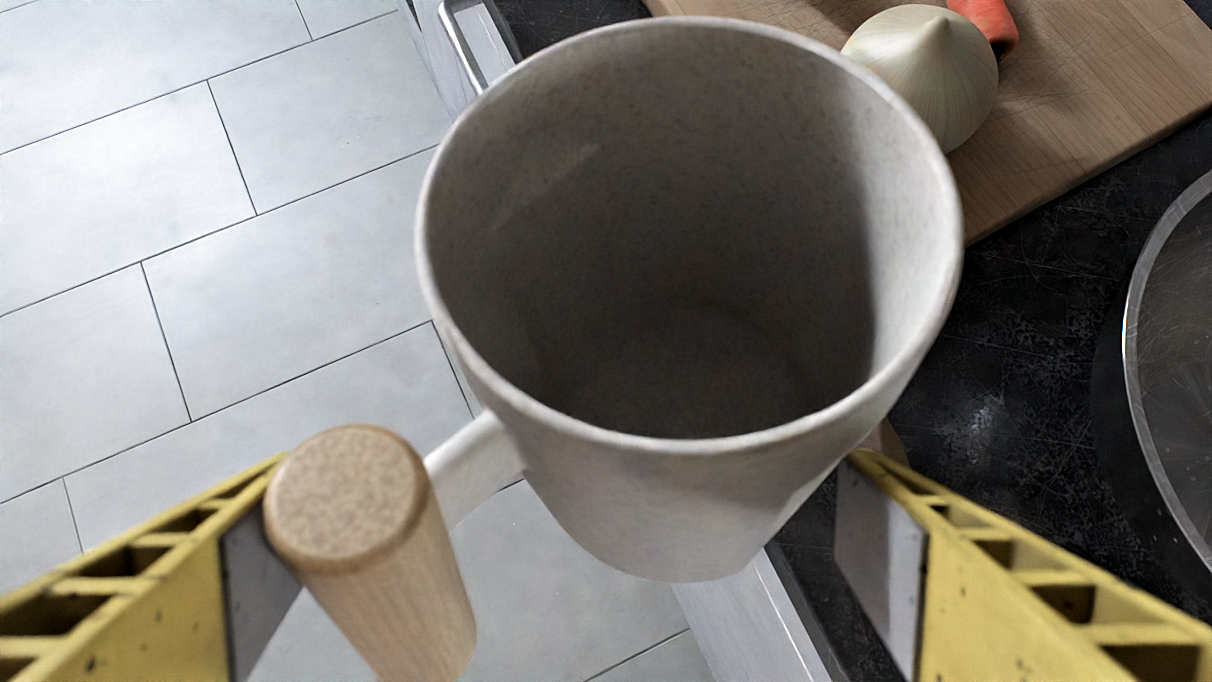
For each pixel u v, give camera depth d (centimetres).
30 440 128.8
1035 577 9.0
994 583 8.8
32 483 126.6
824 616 36.7
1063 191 42.4
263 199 142.8
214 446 128.8
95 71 150.7
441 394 132.0
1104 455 33.1
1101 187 43.8
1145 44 44.1
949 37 35.9
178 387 131.8
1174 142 44.7
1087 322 41.3
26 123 147.0
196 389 131.8
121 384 131.8
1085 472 38.9
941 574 10.1
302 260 139.2
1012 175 41.5
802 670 53.8
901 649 11.1
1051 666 7.7
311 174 144.5
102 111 148.0
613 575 123.4
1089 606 8.9
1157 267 37.1
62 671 7.1
